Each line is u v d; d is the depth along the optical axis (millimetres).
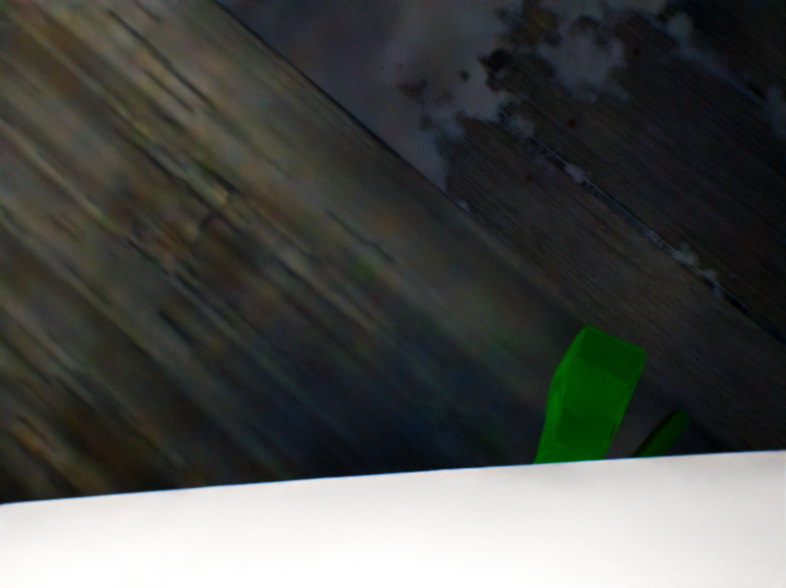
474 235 120
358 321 120
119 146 125
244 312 121
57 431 122
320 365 120
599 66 916
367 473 118
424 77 930
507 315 118
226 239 123
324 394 119
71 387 122
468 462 117
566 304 119
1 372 123
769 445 862
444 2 937
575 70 917
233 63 125
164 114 125
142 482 120
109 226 124
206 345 121
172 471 120
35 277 124
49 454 121
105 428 121
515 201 908
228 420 120
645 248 892
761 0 910
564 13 925
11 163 126
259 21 951
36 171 126
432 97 926
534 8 930
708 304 881
